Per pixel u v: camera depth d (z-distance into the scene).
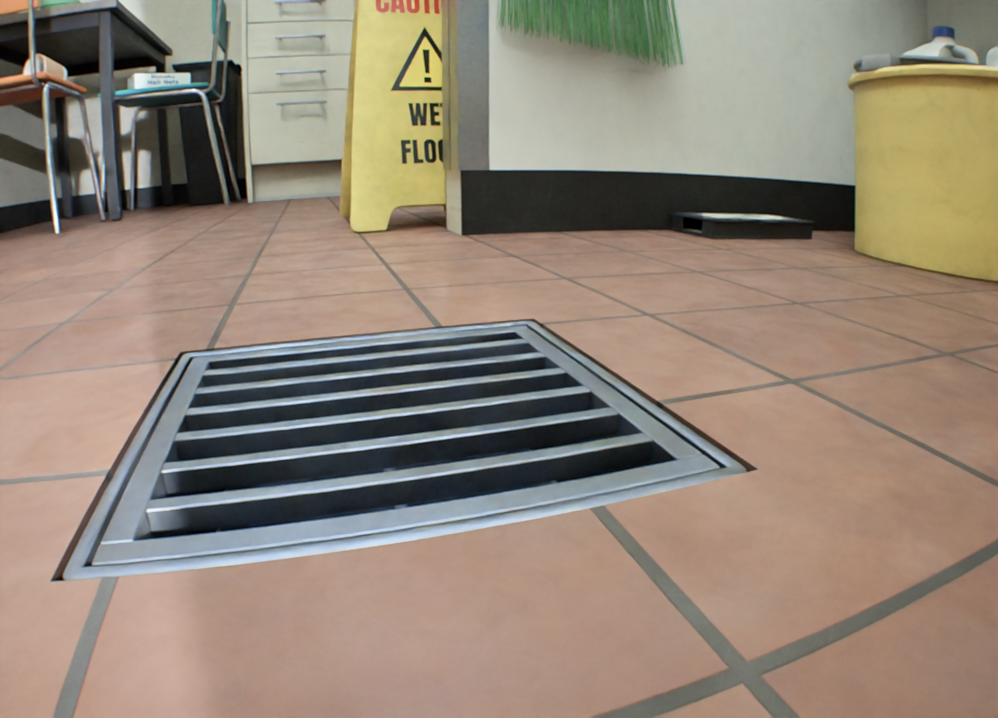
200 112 2.277
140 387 0.298
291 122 2.252
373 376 0.326
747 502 0.195
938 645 0.123
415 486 0.219
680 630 0.139
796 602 0.145
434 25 1.014
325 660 0.129
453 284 0.553
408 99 1.006
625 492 0.205
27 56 1.849
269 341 0.380
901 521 0.177
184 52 2.484
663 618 0.143
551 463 0.235
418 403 0.306
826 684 0.117
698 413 0.269
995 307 0.502
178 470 0.217
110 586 0.146
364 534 0.183
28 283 0.652
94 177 1.679
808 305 0.483
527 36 0.868
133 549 0.166
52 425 0.247
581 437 0.272
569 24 0.864
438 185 1.029
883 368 0.326
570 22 0.881
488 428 0.259
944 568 0.151
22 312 0.488
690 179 1.027
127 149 2.529
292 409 0.286
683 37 0.946
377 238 0.913
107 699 0.108
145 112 2.507
